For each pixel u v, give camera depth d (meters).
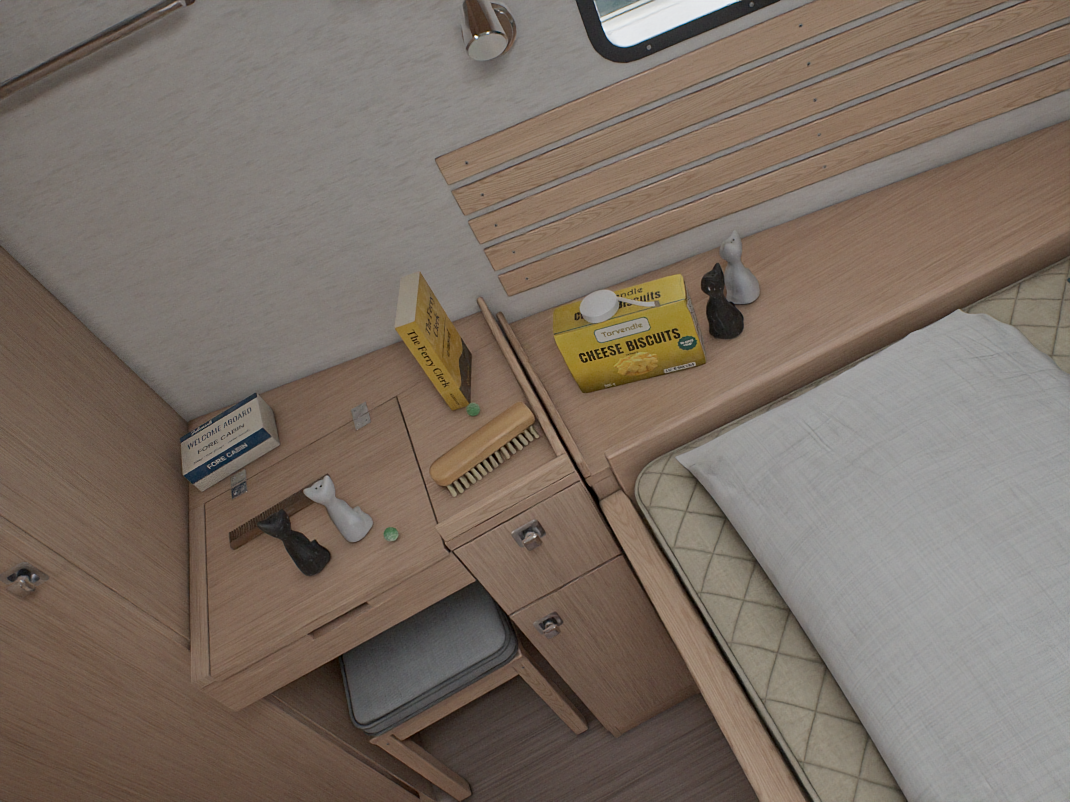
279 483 1.258
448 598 1.434
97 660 1.062
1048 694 0.608
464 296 1.334
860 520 0.744
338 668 1.531
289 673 1.112
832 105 1.144
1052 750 0.590
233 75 1.047
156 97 1.058
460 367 1.214
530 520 1.080
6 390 1.020
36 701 1.071
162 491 1.258
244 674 1.083
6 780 1.148
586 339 1.117
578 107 1.114
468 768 1.660
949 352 0.832
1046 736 0.594
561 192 1.205
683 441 1.078
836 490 0.777
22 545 0.913
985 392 0.775
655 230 1.267
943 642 0.657
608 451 1.066
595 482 1.106
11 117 1.058
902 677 0.669
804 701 0.797
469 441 1.092
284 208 1.190
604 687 1.416
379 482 1.175
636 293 1.109
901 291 1.101
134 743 1.190
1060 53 1.118
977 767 0.610
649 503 1.027
